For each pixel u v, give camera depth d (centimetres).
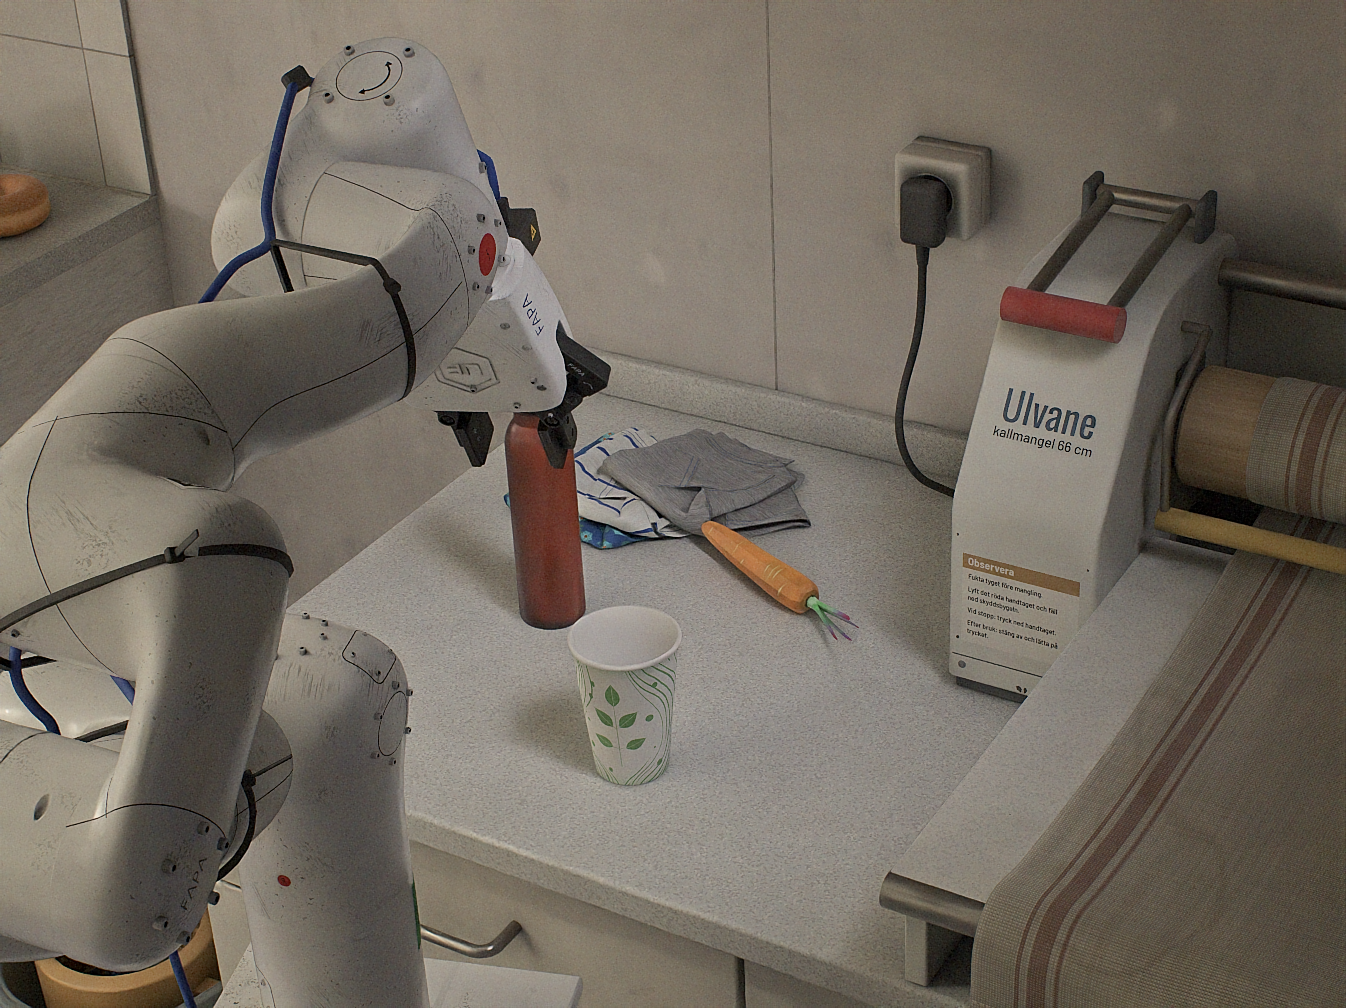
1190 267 167.5
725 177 202.2
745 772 167.4
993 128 186.5
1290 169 175.1
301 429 107.4
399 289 107.0
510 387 133.0
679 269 209.4
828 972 150.4
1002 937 136.3
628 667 159.9
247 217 114.2
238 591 93.5
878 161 193.4
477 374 132.6
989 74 184.5
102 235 234.3
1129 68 178.1
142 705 91.3
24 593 93.8
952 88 186.7
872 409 205.4
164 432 99.5
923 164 186.0
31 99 241.8
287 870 124.9
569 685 177.8
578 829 162.6
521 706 175.7
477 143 214.7
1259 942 133.4
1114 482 162.2
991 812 145.5
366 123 116.3
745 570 187.8
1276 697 154.5
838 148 194.9
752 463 204.5
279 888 125.8
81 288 233.4
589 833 162.1
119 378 100.4
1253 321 176.6
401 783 127.1
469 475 206.6
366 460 241.8
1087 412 163.3
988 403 166.6
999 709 172.7
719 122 199.8
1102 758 149.6
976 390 198.9
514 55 207.9
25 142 245.4
